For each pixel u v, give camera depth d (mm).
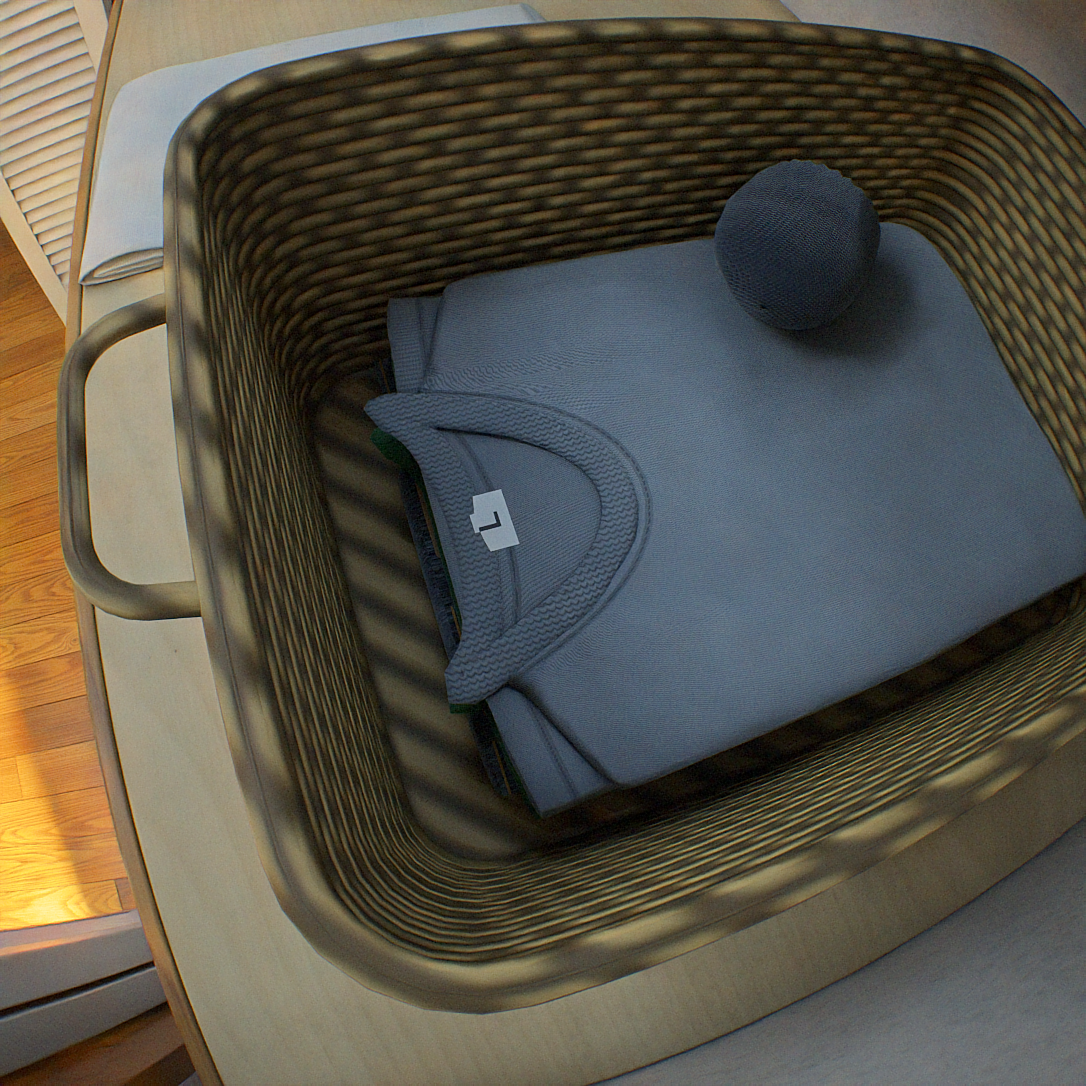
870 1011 256
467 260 364
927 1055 191
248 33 552
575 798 264
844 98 323
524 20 549
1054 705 170
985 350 359
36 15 768
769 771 332
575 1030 295
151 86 497
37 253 1201
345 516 377
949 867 331
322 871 146
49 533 1284
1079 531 310
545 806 262
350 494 382
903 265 365
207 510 169
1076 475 369
